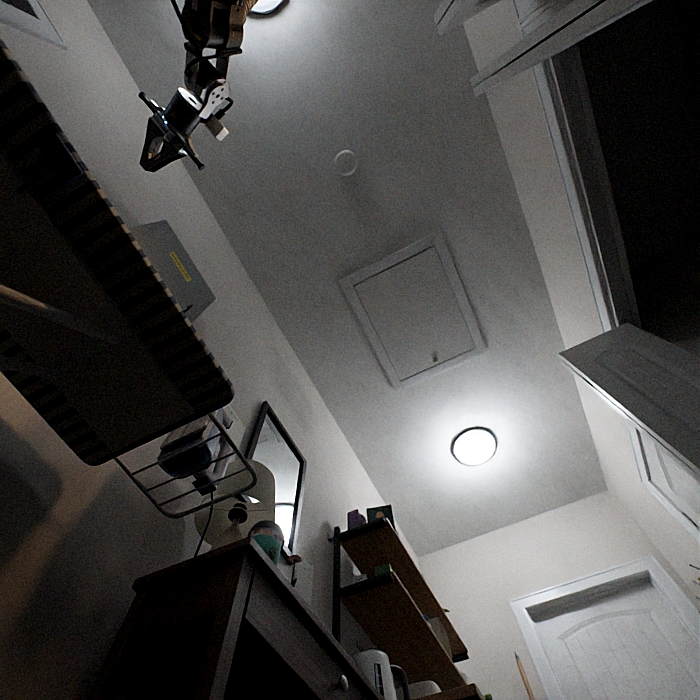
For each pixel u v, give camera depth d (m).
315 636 0.902
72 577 0.764
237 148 2.270
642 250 2.467
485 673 2.562
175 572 0.824
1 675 0.599
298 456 2.018
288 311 2.648
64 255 0.654
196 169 2.315
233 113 2.201
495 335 2.699
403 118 2.203
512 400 2.894
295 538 1.606
